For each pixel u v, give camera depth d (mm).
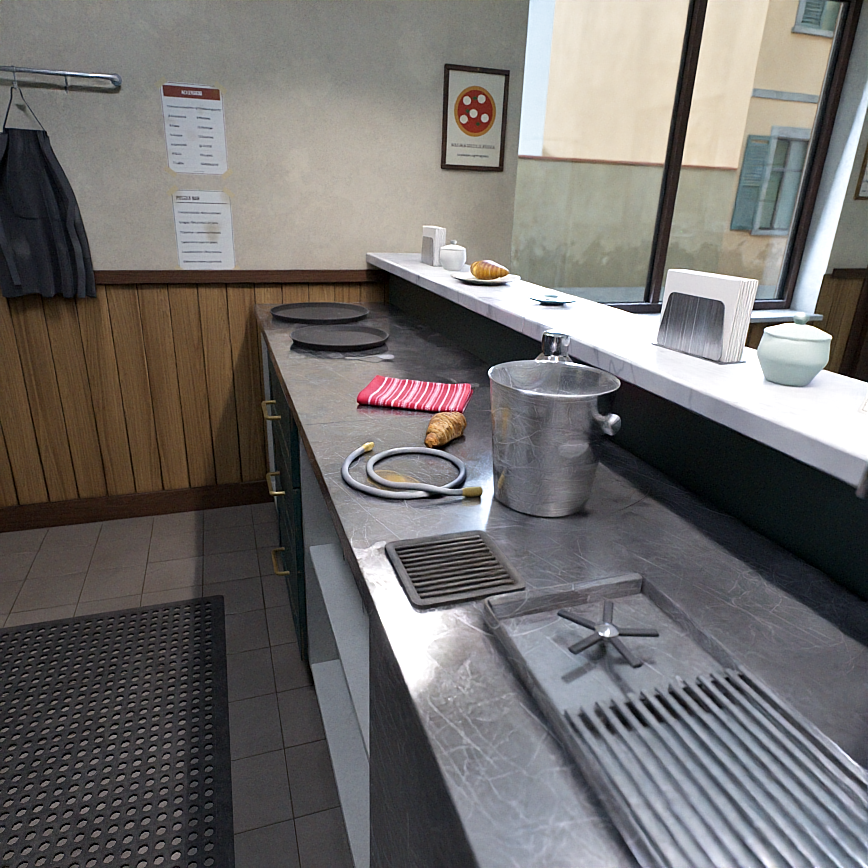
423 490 935
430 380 1543
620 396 1161
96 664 1836
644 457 1109
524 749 517
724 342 948
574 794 480
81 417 2472
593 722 511
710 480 960
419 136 2503
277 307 2336
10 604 2095
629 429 1143
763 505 868
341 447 1118
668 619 678
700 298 972
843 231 3353
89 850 1330
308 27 2253
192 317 2473
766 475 859
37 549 2414
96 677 1798
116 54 2106
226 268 2448
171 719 1655
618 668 605
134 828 1371
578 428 833
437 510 906
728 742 496
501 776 492
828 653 642
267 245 2467
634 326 1224
